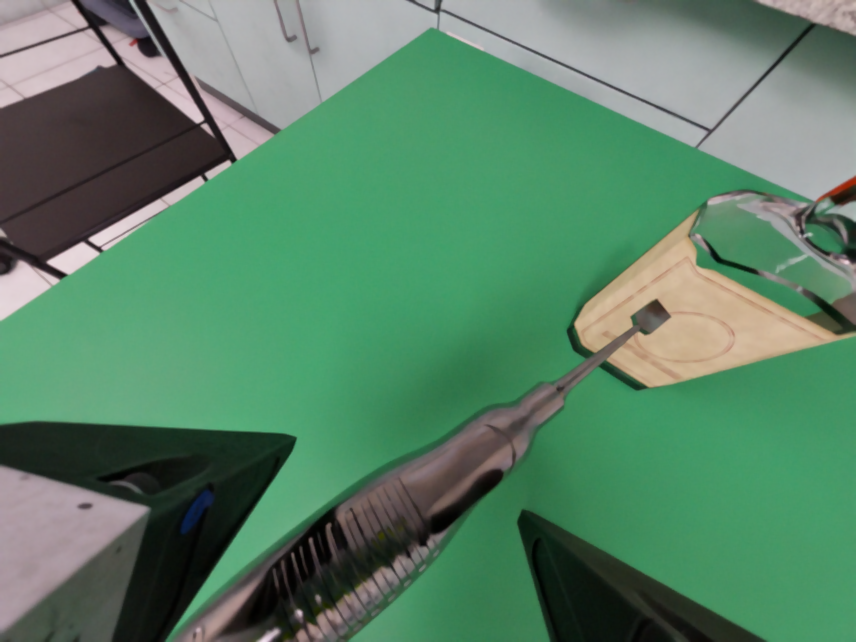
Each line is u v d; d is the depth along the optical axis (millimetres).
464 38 607
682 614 60
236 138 1421
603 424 266
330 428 251
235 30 980
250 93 1189
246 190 344
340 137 388
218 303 288
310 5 757
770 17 389
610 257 339
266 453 73
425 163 379
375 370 272
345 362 273
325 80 908
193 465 57
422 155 384
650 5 438
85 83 701
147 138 646
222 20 982
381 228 335
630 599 59
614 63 504
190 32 1131
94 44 1625
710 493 250
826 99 409
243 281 299
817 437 274
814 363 303
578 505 240
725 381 289
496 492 240
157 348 268
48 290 283
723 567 230
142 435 60
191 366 263
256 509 226
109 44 705
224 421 248
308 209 339
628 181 389
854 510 252
